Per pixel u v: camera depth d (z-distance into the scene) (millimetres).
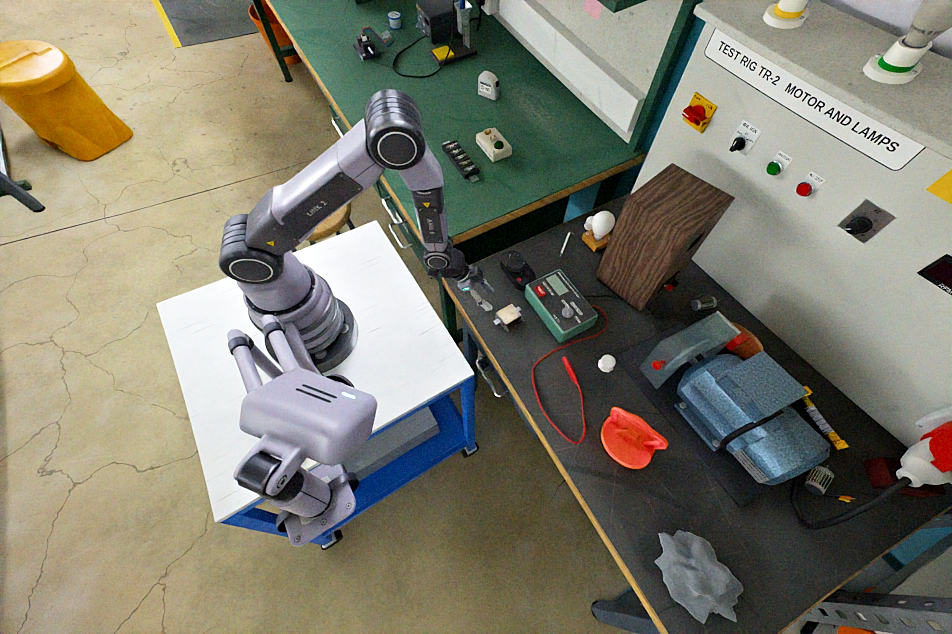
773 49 816
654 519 892
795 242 966
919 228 791
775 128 908
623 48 1277
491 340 1095
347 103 1506
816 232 923
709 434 955
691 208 919
